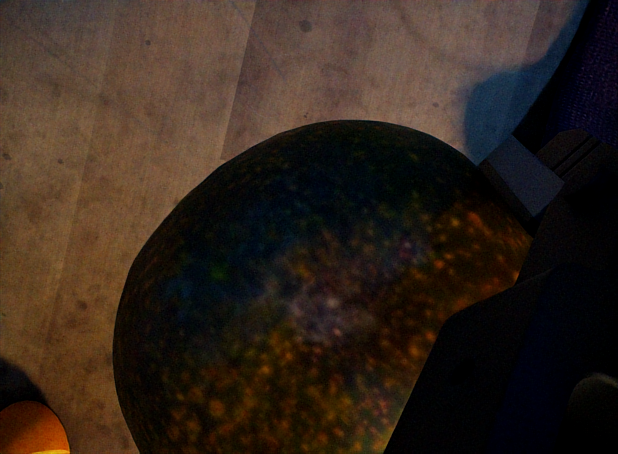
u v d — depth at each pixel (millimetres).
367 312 110
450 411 62
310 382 109
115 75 273
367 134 125
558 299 66
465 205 118
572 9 260
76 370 285
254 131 271
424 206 115
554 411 60
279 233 113
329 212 114
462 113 265
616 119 254
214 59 270
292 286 111
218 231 116
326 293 110
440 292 112
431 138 131
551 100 263
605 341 67
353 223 113
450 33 263
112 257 280
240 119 271
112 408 285
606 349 66
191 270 115
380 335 110
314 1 266
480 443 56
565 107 253
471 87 264
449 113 266
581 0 259
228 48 269
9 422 268
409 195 116
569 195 85
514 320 65
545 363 62
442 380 67
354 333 110
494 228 119
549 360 62
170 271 117
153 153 275
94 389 285
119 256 279
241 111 271
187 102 272
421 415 65
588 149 110
